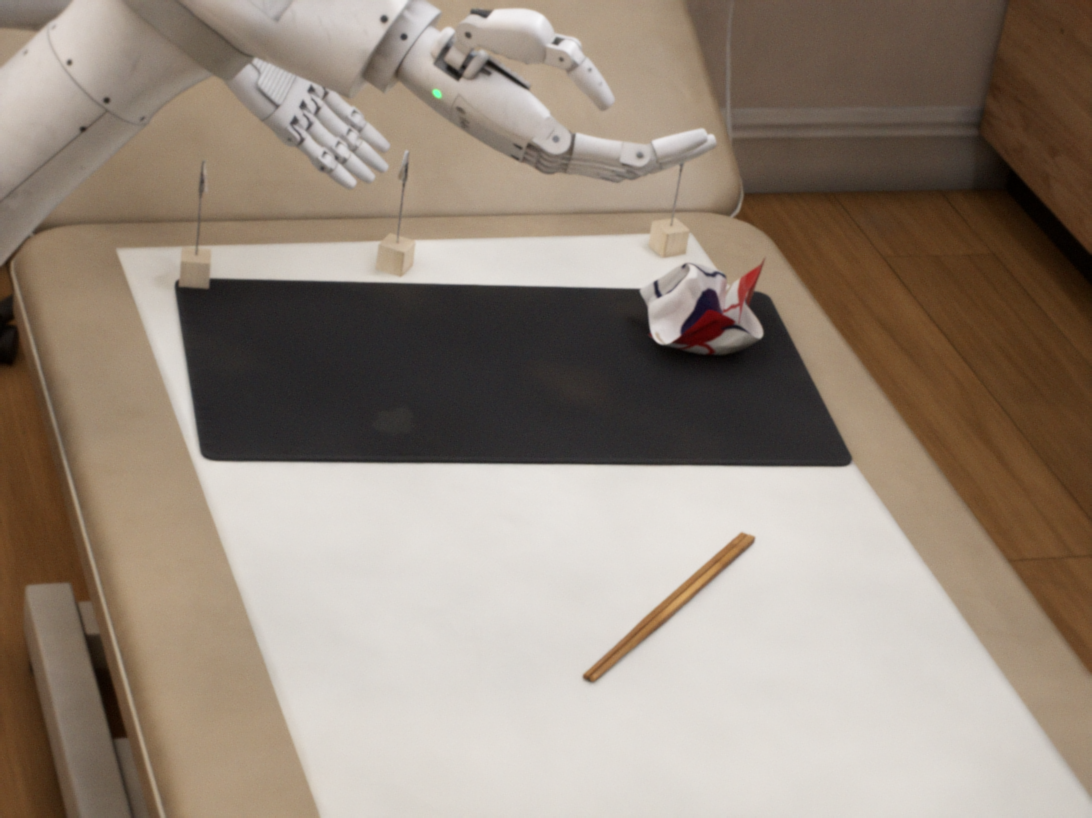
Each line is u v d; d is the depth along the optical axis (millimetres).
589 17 2748
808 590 2111
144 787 1901
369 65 1513
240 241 2467
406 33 1504
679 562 2121
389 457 2189
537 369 2335
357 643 1981
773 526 2181
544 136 1491
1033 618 2122
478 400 2280
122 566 2030
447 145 2611
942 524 2217
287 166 2552
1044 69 4088
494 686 1958
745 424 2302
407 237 2513
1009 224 4267
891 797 1908
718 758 1921
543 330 2393
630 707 1958
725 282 2409
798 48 4150
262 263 2437
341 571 2054
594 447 2241
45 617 2961
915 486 2261
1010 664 2063
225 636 1968
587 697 1961
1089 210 3980
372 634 1992
